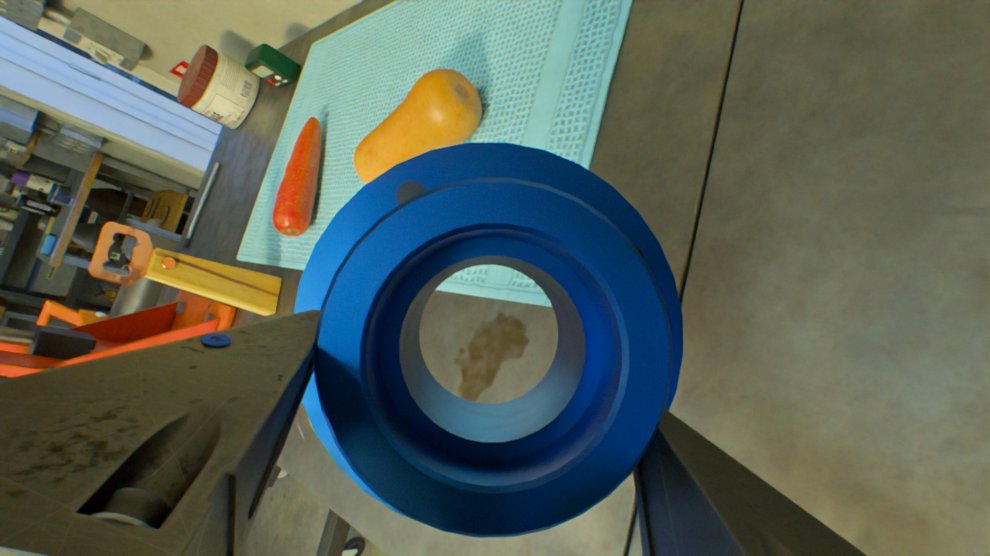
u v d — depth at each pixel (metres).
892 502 0.182
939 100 0.208
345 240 0.133
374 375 0.097
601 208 0.134
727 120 0.269
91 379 0.063
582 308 0.106
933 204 0.200
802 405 0.210
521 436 0.106
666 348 0.092
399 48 0.539
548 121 0.356
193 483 0.053
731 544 0.075
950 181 0.198
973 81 0.202
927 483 0.178
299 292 0.132
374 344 0.098
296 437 0.456
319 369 0.090
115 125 1.794
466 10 0.472
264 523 2.086
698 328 0.248
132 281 0.465
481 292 0.350
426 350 0.374
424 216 0.091
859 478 0.191
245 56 0.939
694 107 0.285
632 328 0.092
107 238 0.456
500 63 0.412
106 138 1.907
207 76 0.776
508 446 0.105
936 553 0.171
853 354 0.203
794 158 0.241
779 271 0.231
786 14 0.264
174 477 0.058
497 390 0.319
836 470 0.196
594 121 0.328
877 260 0.207
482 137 0.400
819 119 0.238
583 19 0.362
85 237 2.828
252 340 0.085
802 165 0.237
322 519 1.841
